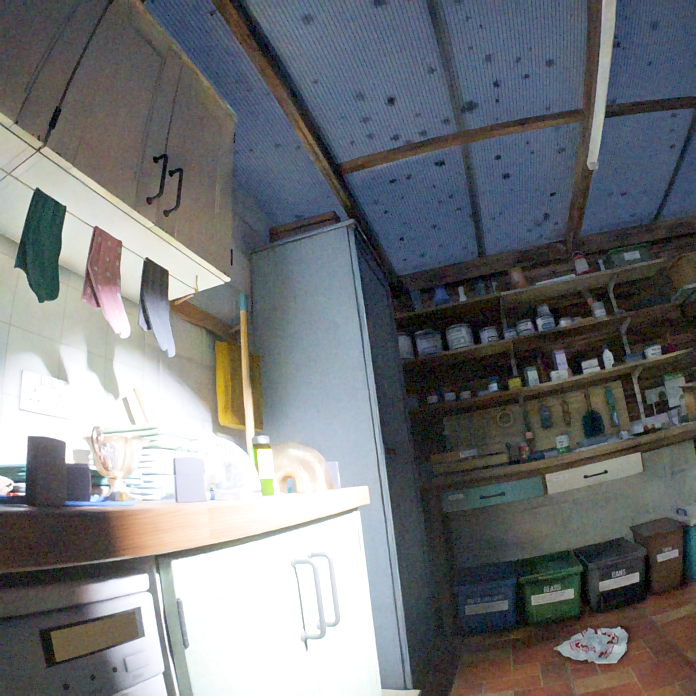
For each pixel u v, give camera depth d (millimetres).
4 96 492
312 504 638
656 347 2220
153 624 326
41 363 839
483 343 2626
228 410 1449
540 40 1361
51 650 218
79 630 249
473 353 2634
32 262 601
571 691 1071
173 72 1012
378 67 1502
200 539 378
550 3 1195
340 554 770
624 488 2240
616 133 1820
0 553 187
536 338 2492
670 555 1695
